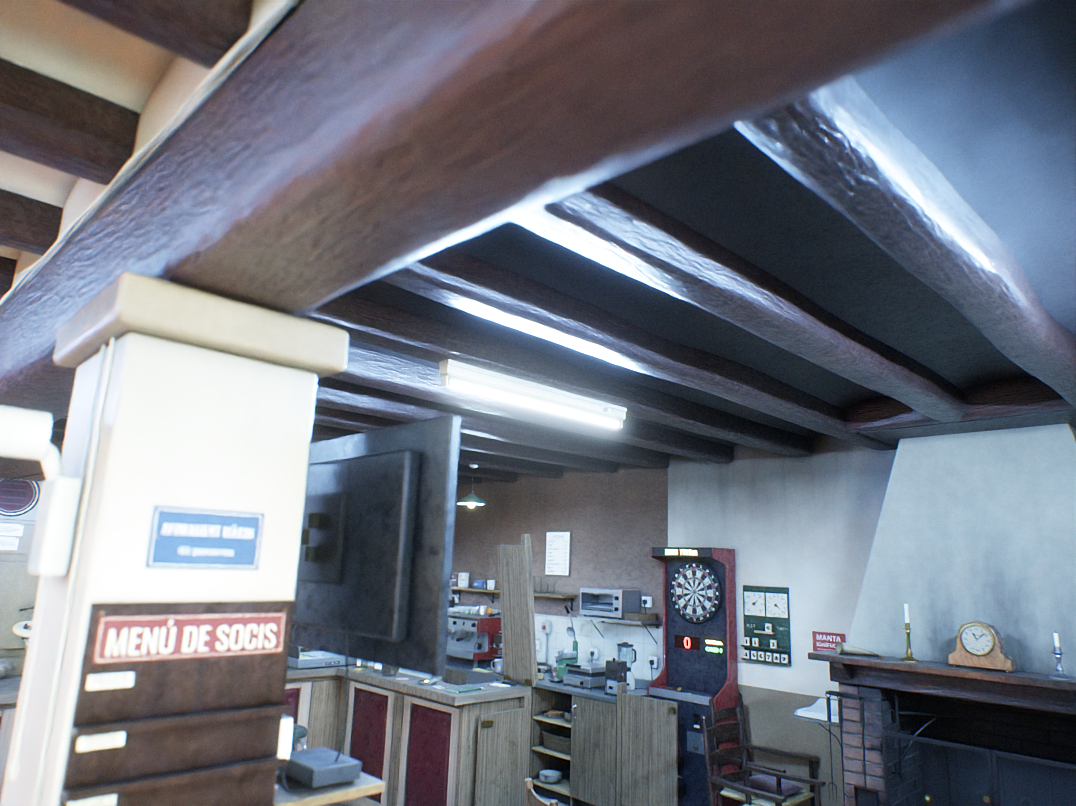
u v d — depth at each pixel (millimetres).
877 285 2706
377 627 1592
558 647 6949
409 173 1006
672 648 5922
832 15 692
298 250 1270
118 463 1356
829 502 5326
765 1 679
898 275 2599
